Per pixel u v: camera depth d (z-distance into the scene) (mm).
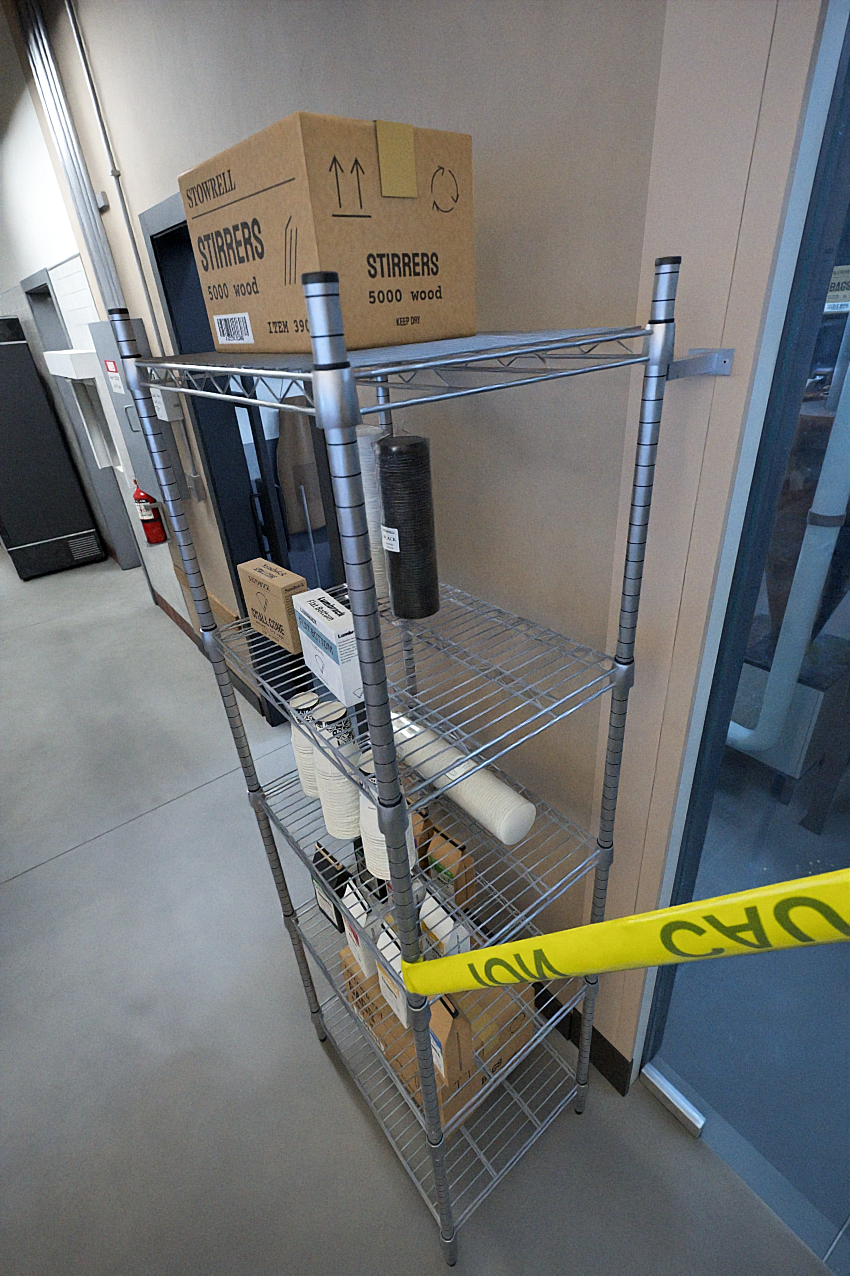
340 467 479
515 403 1033
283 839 2404
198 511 2799
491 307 1002
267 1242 1373
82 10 1867
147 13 1563
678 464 837
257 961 1958
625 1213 1371
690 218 719
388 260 656
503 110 863
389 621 1125
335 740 1027
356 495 492
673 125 701
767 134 636
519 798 1075
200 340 2246
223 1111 1599
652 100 709
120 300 2443
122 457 3325
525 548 1138
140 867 2335
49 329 4363
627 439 886
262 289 700
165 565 3814
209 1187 1465
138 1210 1439
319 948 1981
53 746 3065
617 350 850
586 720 1172
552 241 872
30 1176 1514
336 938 2008
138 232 2152
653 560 923
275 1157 1505
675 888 1252
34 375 4708
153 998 1878
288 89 1224
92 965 1991
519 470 1080
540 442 1019
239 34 1289
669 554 897
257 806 1271
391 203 638
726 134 664
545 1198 1402
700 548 855
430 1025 1077
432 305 713
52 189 2818
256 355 739
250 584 998
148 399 886
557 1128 1514
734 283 706
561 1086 1592
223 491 2491
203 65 1440
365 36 1018
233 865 2308
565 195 833
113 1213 1439
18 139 2973
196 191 733
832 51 611
